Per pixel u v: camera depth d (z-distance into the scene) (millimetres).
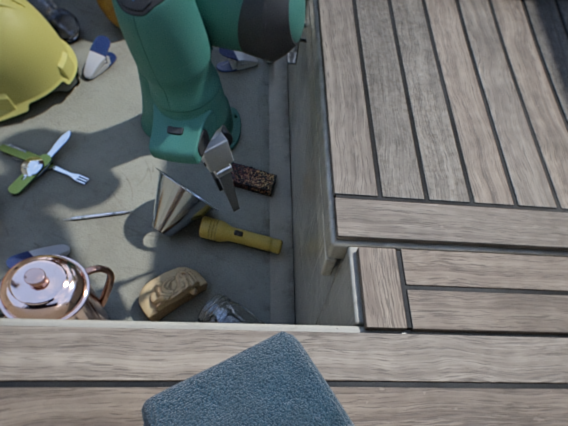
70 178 935
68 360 361
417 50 613
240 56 1140
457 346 421
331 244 465
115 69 1092
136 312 829
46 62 945
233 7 503
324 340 403
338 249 469
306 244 758
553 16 694
